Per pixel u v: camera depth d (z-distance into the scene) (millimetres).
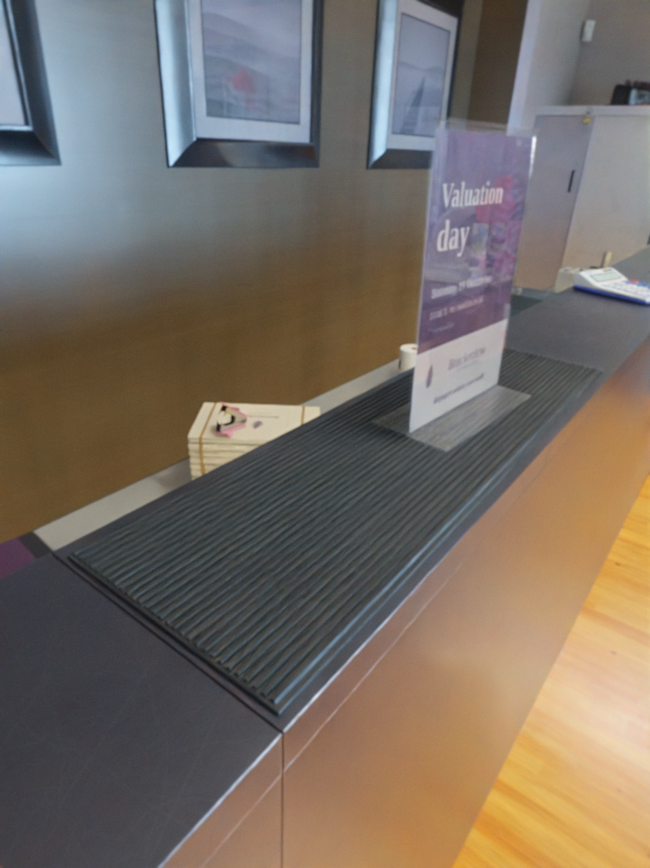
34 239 1619
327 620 375
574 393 753
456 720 707
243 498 499
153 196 1879
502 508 550
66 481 1953
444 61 2952
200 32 1799
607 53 3707
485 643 702
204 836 272
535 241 3799
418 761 604
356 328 3130
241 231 2236
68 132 1603
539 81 3431
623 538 2282
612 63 3709
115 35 1623
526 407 710
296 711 319
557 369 843
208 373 2333
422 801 694
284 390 2781
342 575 414
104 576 405
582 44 3771
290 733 315
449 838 1009
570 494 885
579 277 1359
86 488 2028
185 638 359
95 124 1656
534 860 1224
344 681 356
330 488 519
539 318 1119
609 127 3327
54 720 309
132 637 362
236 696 327
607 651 1753
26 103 1454
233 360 2428
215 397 2410
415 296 3564
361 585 405
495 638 748
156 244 1946
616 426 1090
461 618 558
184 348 2189
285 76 2132
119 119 1708
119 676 335
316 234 2608
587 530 1262
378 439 612
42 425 1817
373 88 2592
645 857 1238
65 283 1732
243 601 390
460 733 760
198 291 2157
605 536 1751
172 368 2173
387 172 2904
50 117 1540
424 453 592
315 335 2845
